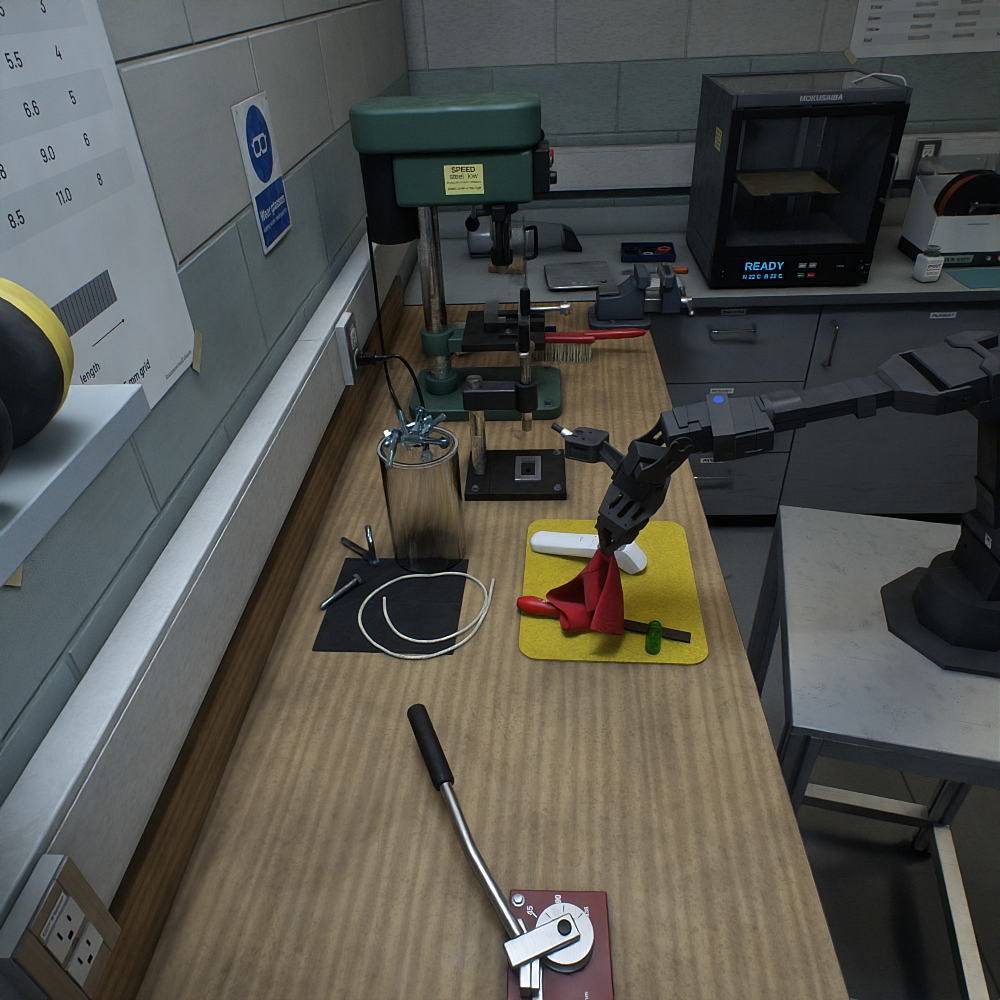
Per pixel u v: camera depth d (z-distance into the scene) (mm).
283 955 744
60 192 650
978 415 821
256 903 787
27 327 309
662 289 1935
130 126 762
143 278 784
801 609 1102
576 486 1383
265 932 762
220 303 975
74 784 588
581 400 1651
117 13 743
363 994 713
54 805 571
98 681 670
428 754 846
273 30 1178
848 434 2389
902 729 927
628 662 1031
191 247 896
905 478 2477
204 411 926
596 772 896
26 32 608
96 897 578
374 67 1897
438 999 707
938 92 2358
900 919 1594
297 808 874
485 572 1199
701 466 2483
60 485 330
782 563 1191
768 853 807
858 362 2243
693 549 1224
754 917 755
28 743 606
